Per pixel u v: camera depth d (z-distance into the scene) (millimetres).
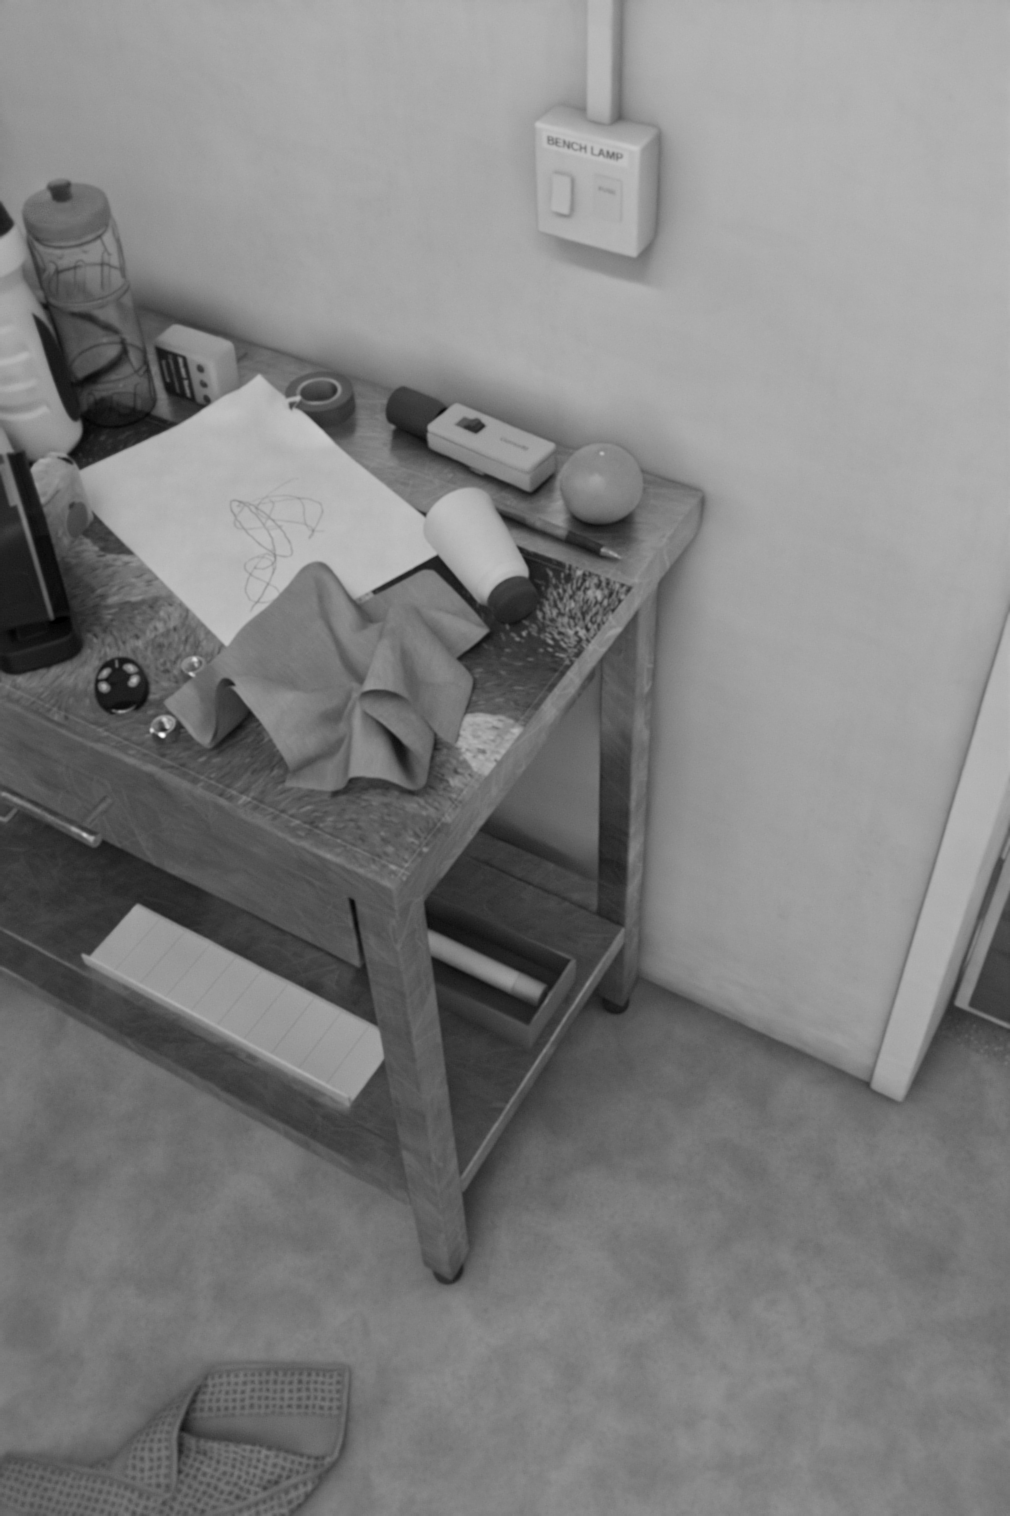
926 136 977
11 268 1186
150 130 1336
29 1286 1641
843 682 1349
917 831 1430
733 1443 1507
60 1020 1865
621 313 1201
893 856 1473
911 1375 1545
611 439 1298
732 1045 1807
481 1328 1593
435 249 1257
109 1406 1553
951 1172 1690
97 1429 1539
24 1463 1510
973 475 1132
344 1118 1541
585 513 1226
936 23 927
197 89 1275
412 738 1039
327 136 1236
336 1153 1515
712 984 1802
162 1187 1712
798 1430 1513
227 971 1662
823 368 1137
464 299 1278
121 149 1371
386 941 1130
